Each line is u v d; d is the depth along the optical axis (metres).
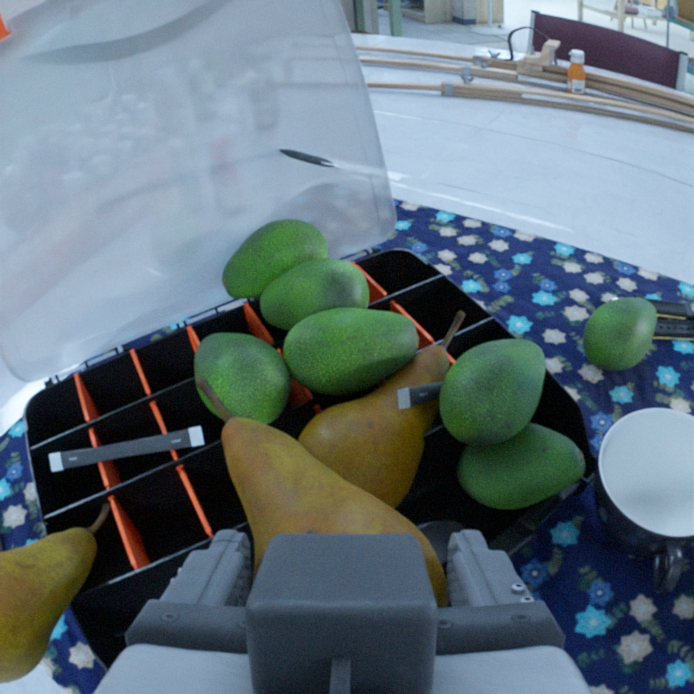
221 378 0.361
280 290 0.424
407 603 0.091
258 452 0.254
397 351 0.379
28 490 0.434
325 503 0.220
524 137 0.877
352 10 3.569
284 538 0.119
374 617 0.089
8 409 0.508
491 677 0.097
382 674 0.089
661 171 0.784
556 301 0.567
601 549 0.367
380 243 0.662
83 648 0.331
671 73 1.188
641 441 0.383
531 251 0.634
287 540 0.118
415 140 0.881
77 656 0.326
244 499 0.247
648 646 0.306
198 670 0.099
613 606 0.334
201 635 0.114
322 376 0.369
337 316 0.375
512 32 1.104
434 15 4.764
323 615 0.089
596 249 0.634
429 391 0.372
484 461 0.361
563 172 0.780
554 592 0.349
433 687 0.095
